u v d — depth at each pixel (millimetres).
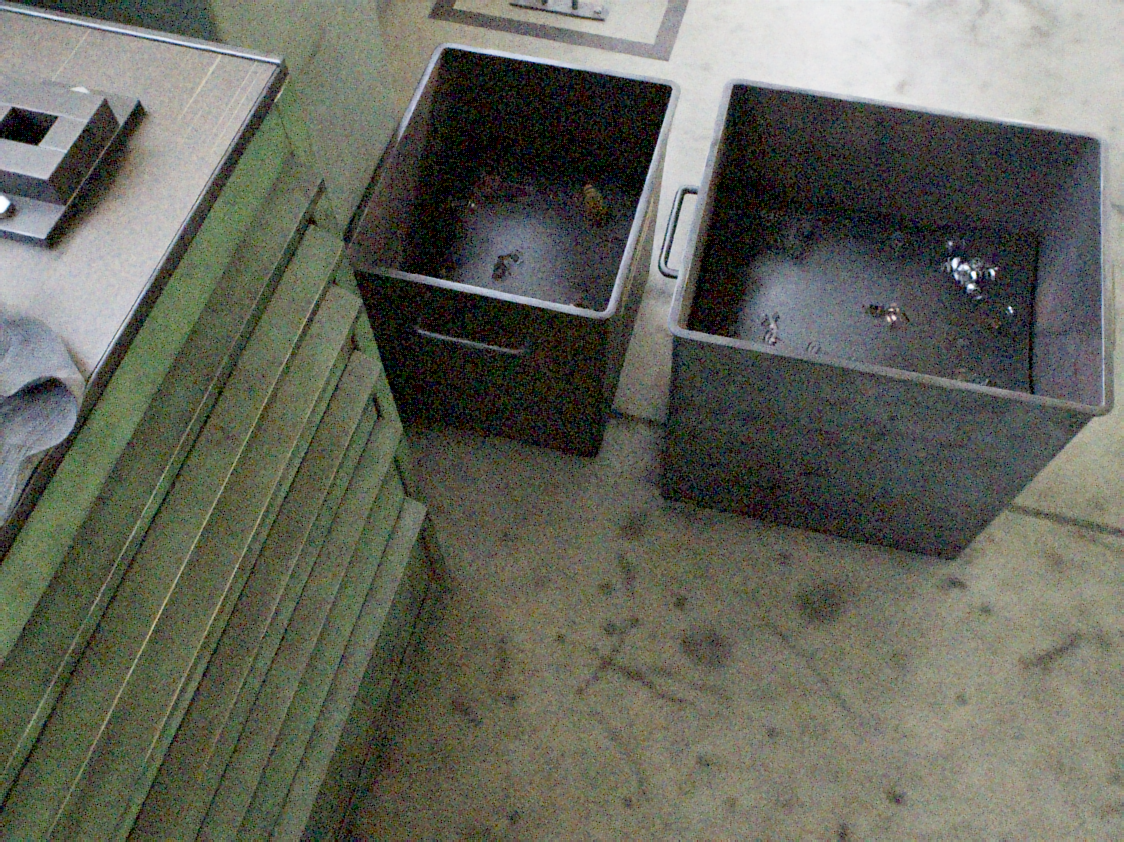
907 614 1445
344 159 1244
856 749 1355
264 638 834
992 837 1300
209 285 664
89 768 618
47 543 561
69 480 567
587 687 1401
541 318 1264
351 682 1122
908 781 1334
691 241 1198
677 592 1467
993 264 1388
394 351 1439
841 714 1378
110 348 579
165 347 630
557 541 1509
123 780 675
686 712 1383
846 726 1370
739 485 1434
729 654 1421
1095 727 1365
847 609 1450
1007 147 1310
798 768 1344
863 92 1957
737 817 1316
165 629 715
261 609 835
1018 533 1504
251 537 765
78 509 582
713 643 1429
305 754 1075
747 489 1439
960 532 1396
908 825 1308
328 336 845
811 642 1428
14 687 551
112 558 594
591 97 1465
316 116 1145
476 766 1352
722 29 2051
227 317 672
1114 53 1997
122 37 707
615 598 1464
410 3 2105
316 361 833
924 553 1481
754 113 1360
